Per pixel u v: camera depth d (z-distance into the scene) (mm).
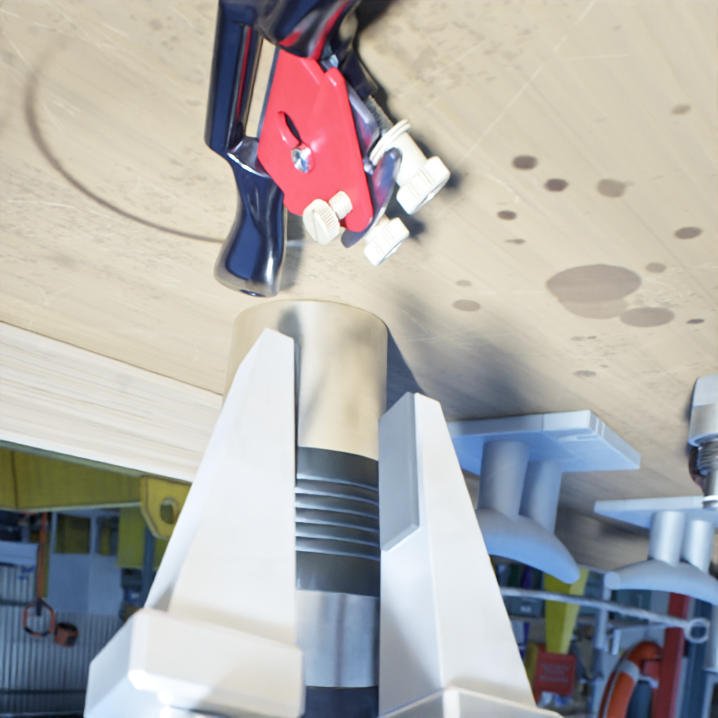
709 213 226
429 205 233
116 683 112
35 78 189
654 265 259
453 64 174
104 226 263
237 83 178
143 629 109
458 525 152
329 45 157
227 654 114
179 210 248
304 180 194
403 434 159
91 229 265
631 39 163
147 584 6359
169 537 1460
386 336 331
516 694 142
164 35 172
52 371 382
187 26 169
